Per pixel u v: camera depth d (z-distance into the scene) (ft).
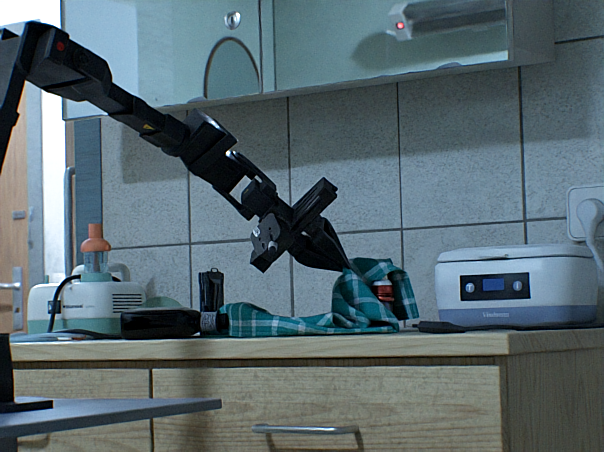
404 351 5.314
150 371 6.002
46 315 7.457
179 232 7.755
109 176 8.043
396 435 5.334
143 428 5.995
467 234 6.806
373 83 7.056
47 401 4.916
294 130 7.371
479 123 6.795
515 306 5.940
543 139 6.612
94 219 8.077
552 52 6.560
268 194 6.006
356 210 7.149
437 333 5.422
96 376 6.148
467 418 5.176
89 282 7.358
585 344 5.714
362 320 6.021
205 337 6.343
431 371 5.264
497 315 5.977
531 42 6.356
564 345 5.526
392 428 5.344
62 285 7.398
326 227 6.210
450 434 5.211
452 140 6.870
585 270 5.982
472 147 6.810
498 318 5.982
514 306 5.942
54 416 4.472
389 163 7.057
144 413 4.796
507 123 6.716
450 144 6.875
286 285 7.361
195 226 7.697
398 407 5.334
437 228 6.897
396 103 7.050
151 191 7.873
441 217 6.885
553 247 5.896
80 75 5.315
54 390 6.277
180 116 7.784
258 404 5.680
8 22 18.173
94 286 7.324
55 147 17.646
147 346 5.984
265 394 5.664
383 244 7.056
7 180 18.085
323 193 6.031
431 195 6.920
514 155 6.689
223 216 7.598
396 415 5.337
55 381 6.275
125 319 6.280
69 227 8.163
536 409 5.357
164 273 7.801
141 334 6.277
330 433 5.350
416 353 5.287
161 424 5.943
